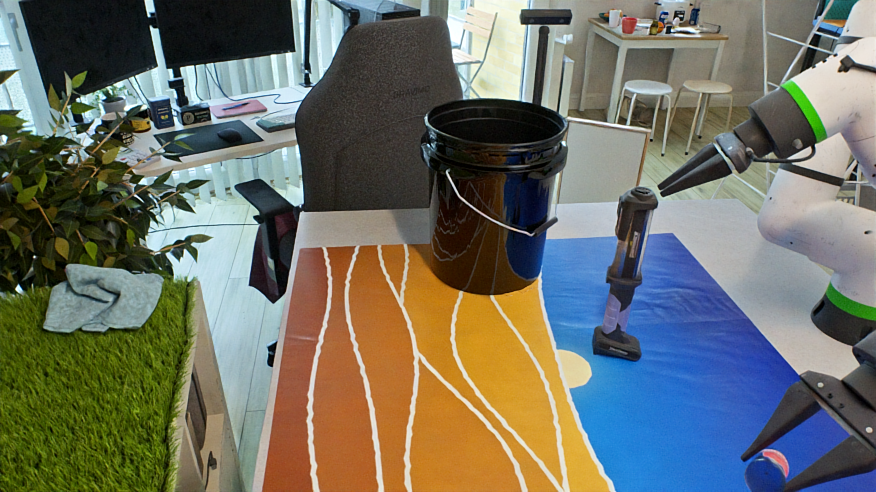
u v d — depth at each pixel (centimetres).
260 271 236.2
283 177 352.0
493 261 130.4
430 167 124.8
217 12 235.0
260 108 248.9
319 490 90.8
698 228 165.3
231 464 159.2
